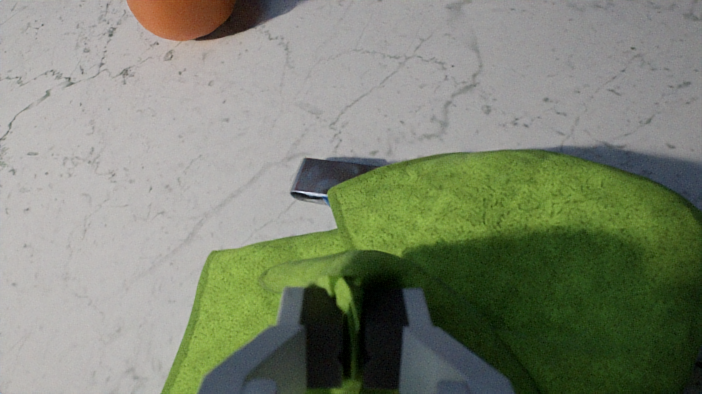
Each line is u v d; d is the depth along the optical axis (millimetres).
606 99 199
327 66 249
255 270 187
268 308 183
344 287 106
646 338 128
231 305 187
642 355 125
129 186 241
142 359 192
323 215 205
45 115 288
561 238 155
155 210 229
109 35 313
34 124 286
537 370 132
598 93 202
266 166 226
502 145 200
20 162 272
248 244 207
